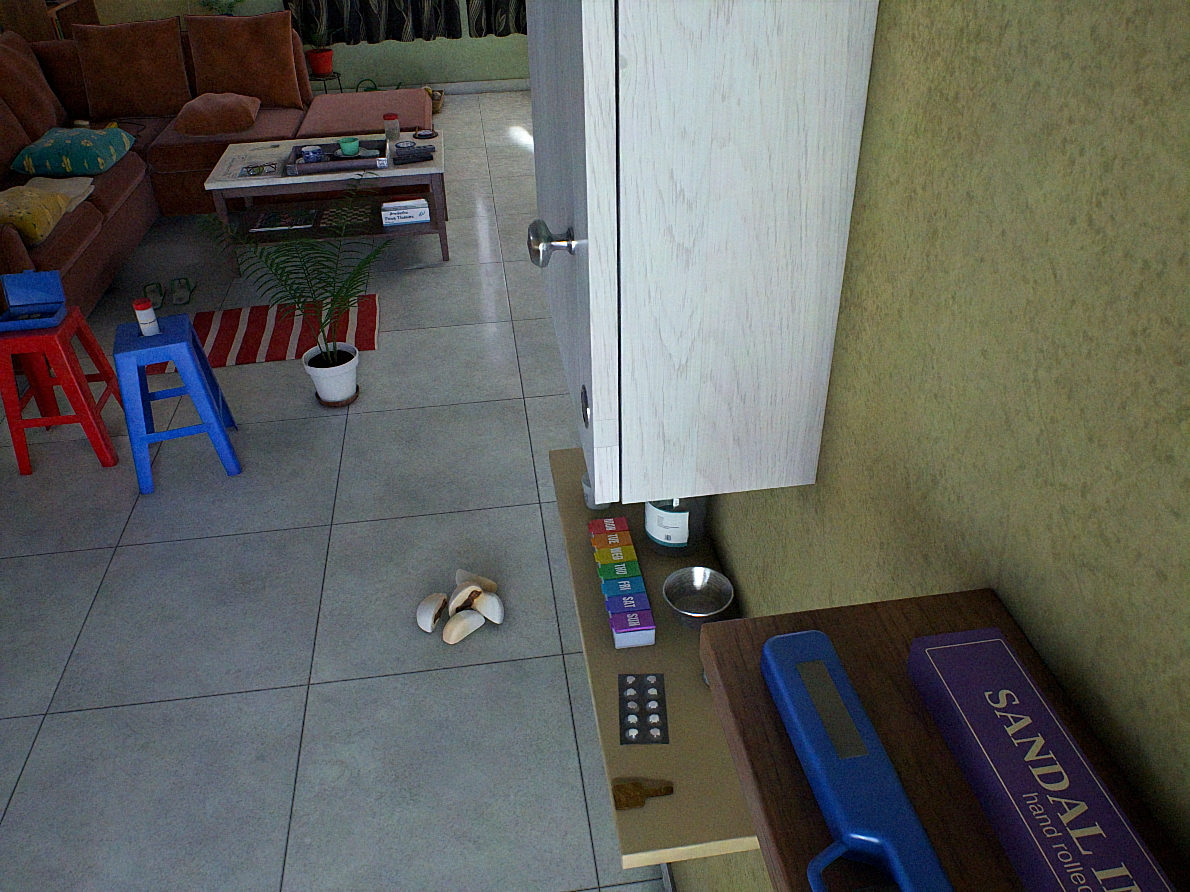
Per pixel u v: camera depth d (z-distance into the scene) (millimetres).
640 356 626
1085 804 337
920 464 529
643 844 768
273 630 2311
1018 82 397
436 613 2313
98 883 1754
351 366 3119
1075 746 358
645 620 948
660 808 796
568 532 1106
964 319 464
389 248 4359
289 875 1766
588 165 550
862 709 378
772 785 370
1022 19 389
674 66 524
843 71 539
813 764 359
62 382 2768
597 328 611
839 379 641
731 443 677
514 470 2860
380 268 4167
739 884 1117
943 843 347
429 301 3870
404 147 4191
